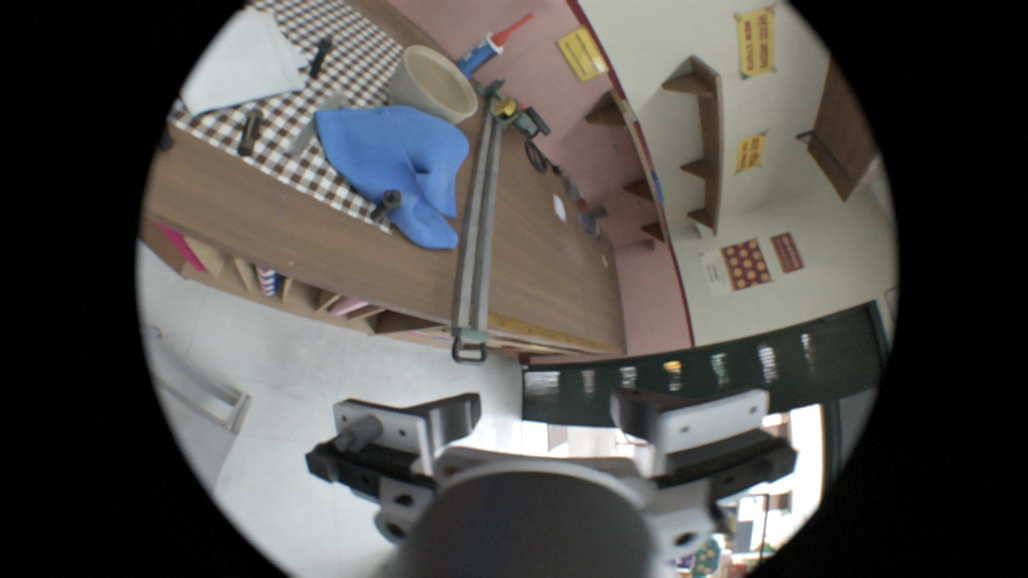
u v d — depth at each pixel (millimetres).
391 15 377
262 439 480
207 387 338
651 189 856
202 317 428
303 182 220
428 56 324
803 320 749
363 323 889
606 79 616
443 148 300
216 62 95
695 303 1181
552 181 908
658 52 500
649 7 384
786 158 714
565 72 609
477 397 132
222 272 473
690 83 521
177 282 366
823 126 455
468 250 410
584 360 1495
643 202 1172
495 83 613
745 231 1086
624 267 1544
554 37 508
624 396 109
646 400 97
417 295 330
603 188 1101
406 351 1110
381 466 59
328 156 241
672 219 1286
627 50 516
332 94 250
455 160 336
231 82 124
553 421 1484
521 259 580
